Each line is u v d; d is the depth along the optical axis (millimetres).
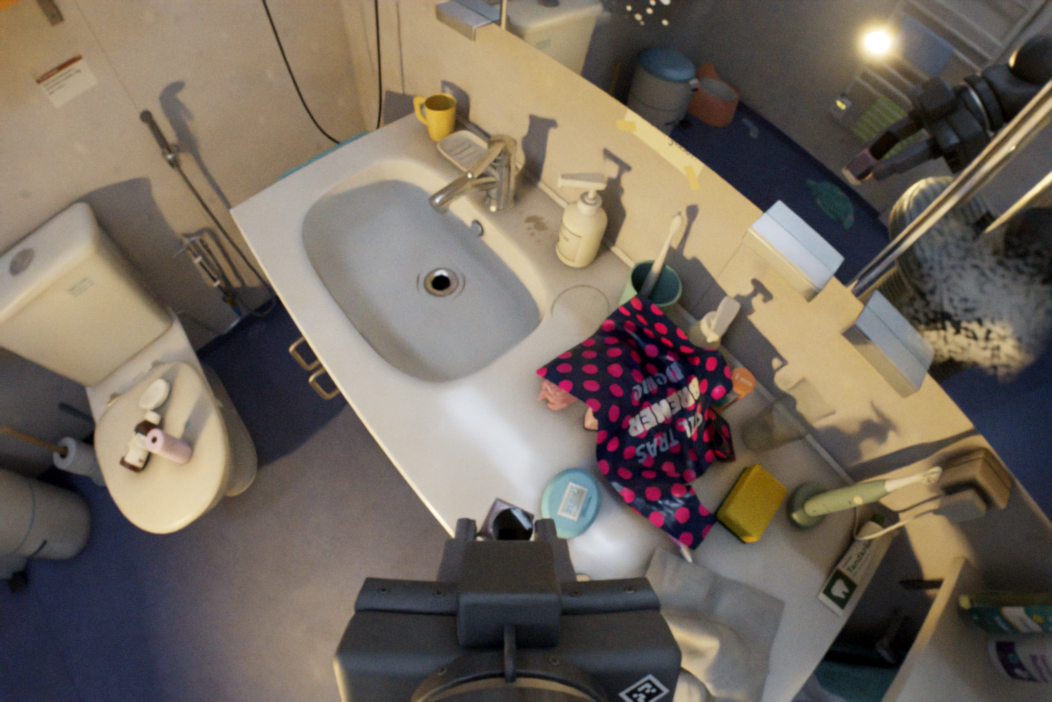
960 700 400
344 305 784
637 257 751
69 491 1111
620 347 641
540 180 829
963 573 485
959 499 407
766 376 670
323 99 1131
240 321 1494
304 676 1066
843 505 508
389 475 1380
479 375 651
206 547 1187
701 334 606
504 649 119
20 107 559
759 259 557
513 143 679
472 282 868
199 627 1071
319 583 1201
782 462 637
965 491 407
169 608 1076
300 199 762
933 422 459
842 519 603
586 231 672
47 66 555
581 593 157
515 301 837
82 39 576
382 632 127
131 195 887
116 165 807
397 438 597
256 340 1525
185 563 1150
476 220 809
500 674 107
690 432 627
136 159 839
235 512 1253
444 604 147
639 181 643
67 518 1025
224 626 1089
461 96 849
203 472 898
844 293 481
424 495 567
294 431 1400
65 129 660
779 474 628
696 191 573
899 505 570
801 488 603
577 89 617
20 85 535
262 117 1033
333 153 822
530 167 827
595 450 620
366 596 146
